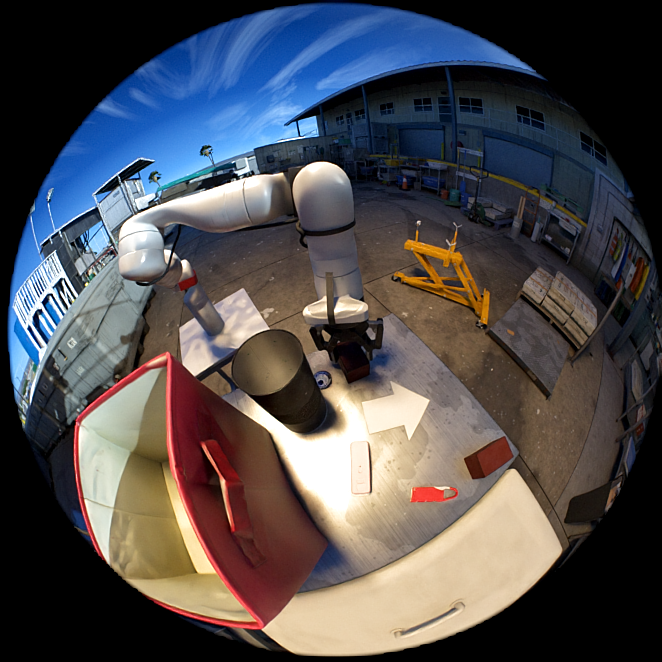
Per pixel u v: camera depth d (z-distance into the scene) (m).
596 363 0.873
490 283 1.875
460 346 1.418
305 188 0.185
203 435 0.152
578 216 1.461
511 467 0.746
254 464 0.222
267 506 0.171
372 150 7.910
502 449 0.236
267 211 0.214
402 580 0.149
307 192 0.188
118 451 0.164
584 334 0.891
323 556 0.197
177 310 2.252
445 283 1.933
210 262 3.071
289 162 7.337
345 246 0.252
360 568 0.173
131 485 0.143
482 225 3.078
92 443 0.110
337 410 0.393
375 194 4.759
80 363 0.882
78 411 0.941
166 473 0.248
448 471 0.276
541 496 0.490
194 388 0.182
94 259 3.842
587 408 0.687
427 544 0.205
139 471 0.186
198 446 0.134
